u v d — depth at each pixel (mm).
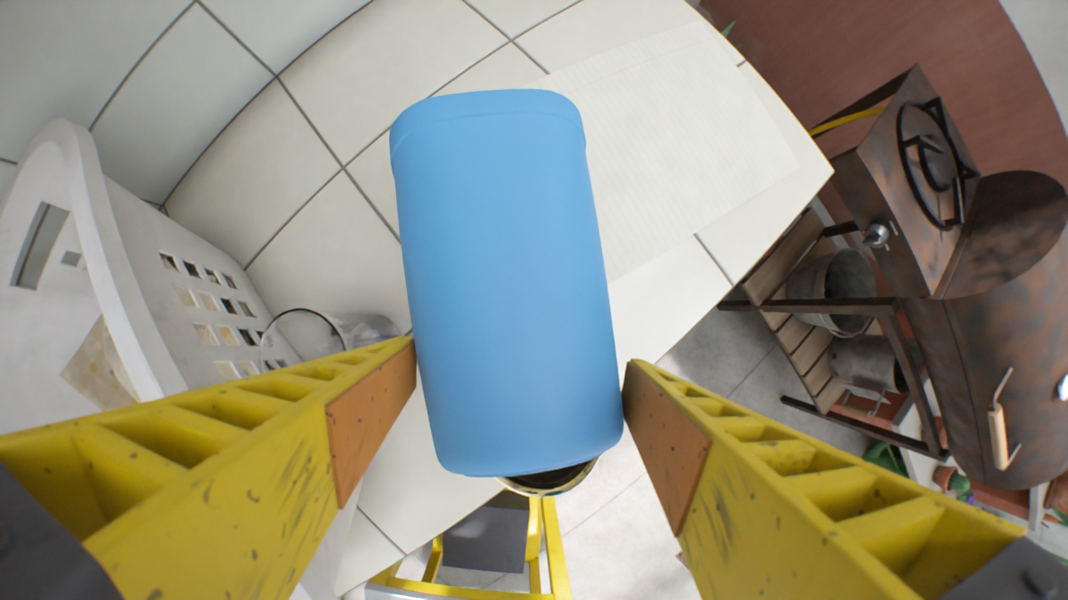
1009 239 268
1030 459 249
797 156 348
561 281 83
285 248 332
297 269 332
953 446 447
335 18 325
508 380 75
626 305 339
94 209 115
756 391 1150
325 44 337
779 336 897
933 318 383
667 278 341
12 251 128
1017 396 264
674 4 349
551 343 78
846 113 591
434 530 329
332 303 332
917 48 490
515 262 82
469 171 88
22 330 157
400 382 85
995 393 273
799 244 904
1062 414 198
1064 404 195
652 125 343
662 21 348
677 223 342
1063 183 282
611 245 339
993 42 298
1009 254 259
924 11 408
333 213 334
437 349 81
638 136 343
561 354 78
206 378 170
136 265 155
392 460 330
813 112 940
